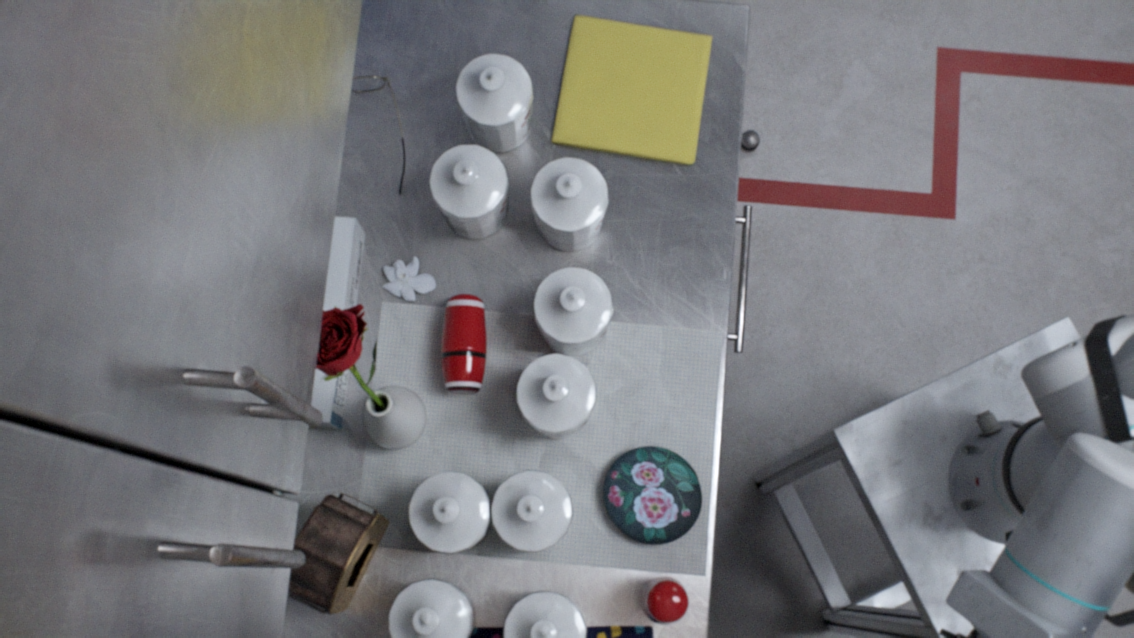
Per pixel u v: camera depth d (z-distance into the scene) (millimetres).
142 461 642
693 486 1495
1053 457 1358
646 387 1545
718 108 1609
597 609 1497
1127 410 1223
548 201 1468
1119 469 1030
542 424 1427
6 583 501
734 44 1624
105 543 601
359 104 1611
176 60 641
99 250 564
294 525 990
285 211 881
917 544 1619
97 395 576
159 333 650
